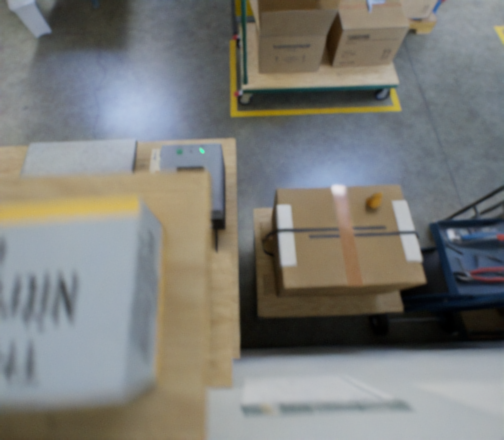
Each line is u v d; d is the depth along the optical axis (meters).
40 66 2.602
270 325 1.724
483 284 1.019
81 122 2.345
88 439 0.208
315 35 1.952
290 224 0.989
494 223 1.098
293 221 0.997
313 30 1.901
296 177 2.114
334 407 0.362
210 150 0.924
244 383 0.555
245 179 2.114
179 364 0.226
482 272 1.035
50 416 0.214
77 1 2.959
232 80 2.496
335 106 2.367
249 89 2.195
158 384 0.221
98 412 0.214
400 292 1.351
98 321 0.177
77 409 0.215
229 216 1.019
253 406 0.380
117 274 0.188
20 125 2.343
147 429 0.210
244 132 2.279
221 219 0.913
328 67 2.245
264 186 2.089
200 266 0.256
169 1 2.935
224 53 2.629
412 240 0.960
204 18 2.823
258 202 2.040
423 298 1.333
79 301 0.182
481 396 0.393
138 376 0.185
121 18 2.843
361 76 2.203
